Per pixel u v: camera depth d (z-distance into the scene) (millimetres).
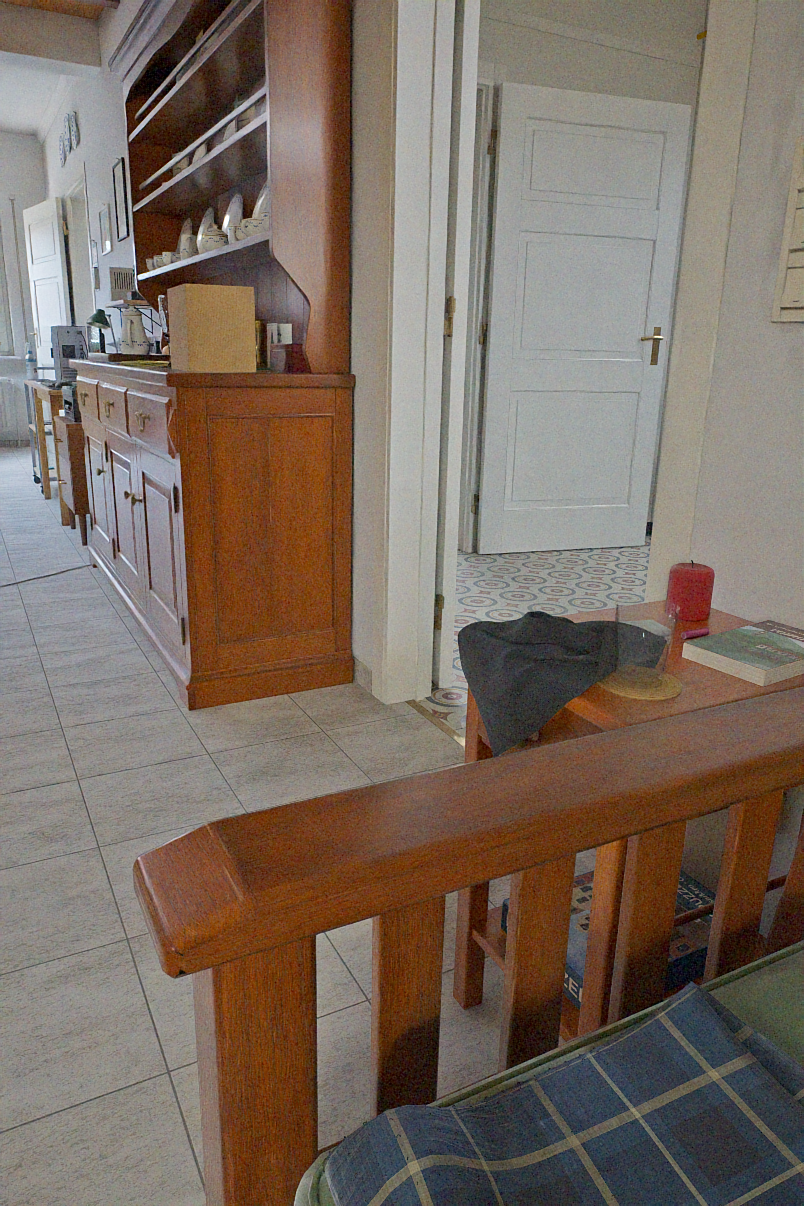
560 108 3673
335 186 2152
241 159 2494
